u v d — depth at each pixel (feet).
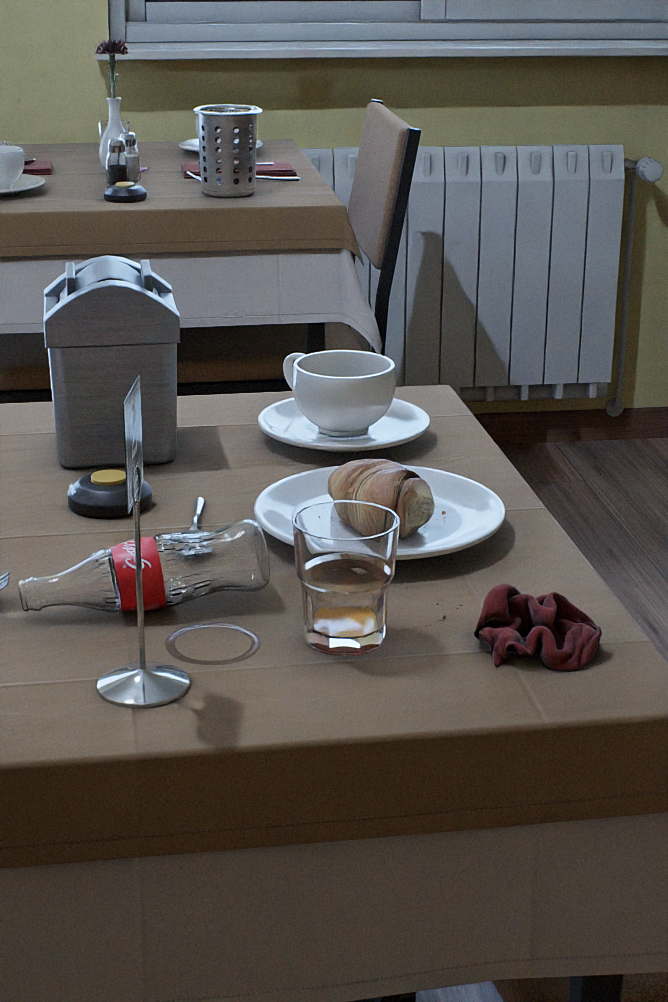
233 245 8.475
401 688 3.420
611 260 11.714
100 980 3.308
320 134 11.500
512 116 11.641
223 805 3.212
